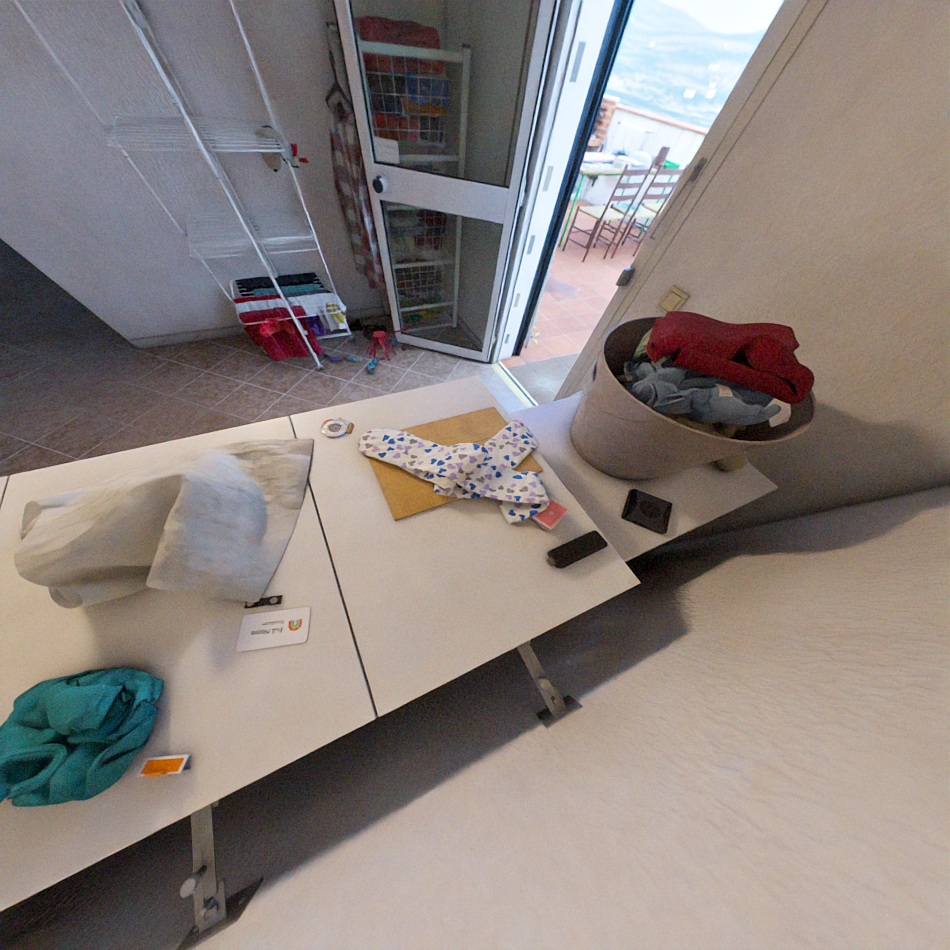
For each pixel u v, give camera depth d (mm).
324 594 396
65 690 291
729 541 946
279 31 1205
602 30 971
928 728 194
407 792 357
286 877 302
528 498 466
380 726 614
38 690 300
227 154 1435
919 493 648
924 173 520
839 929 131
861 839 156
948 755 175
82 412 1708
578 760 293
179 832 513
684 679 350
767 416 513
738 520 1062
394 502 474
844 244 624
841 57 544
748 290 788
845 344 677
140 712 298
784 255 705
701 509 734
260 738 315
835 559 498
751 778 209
